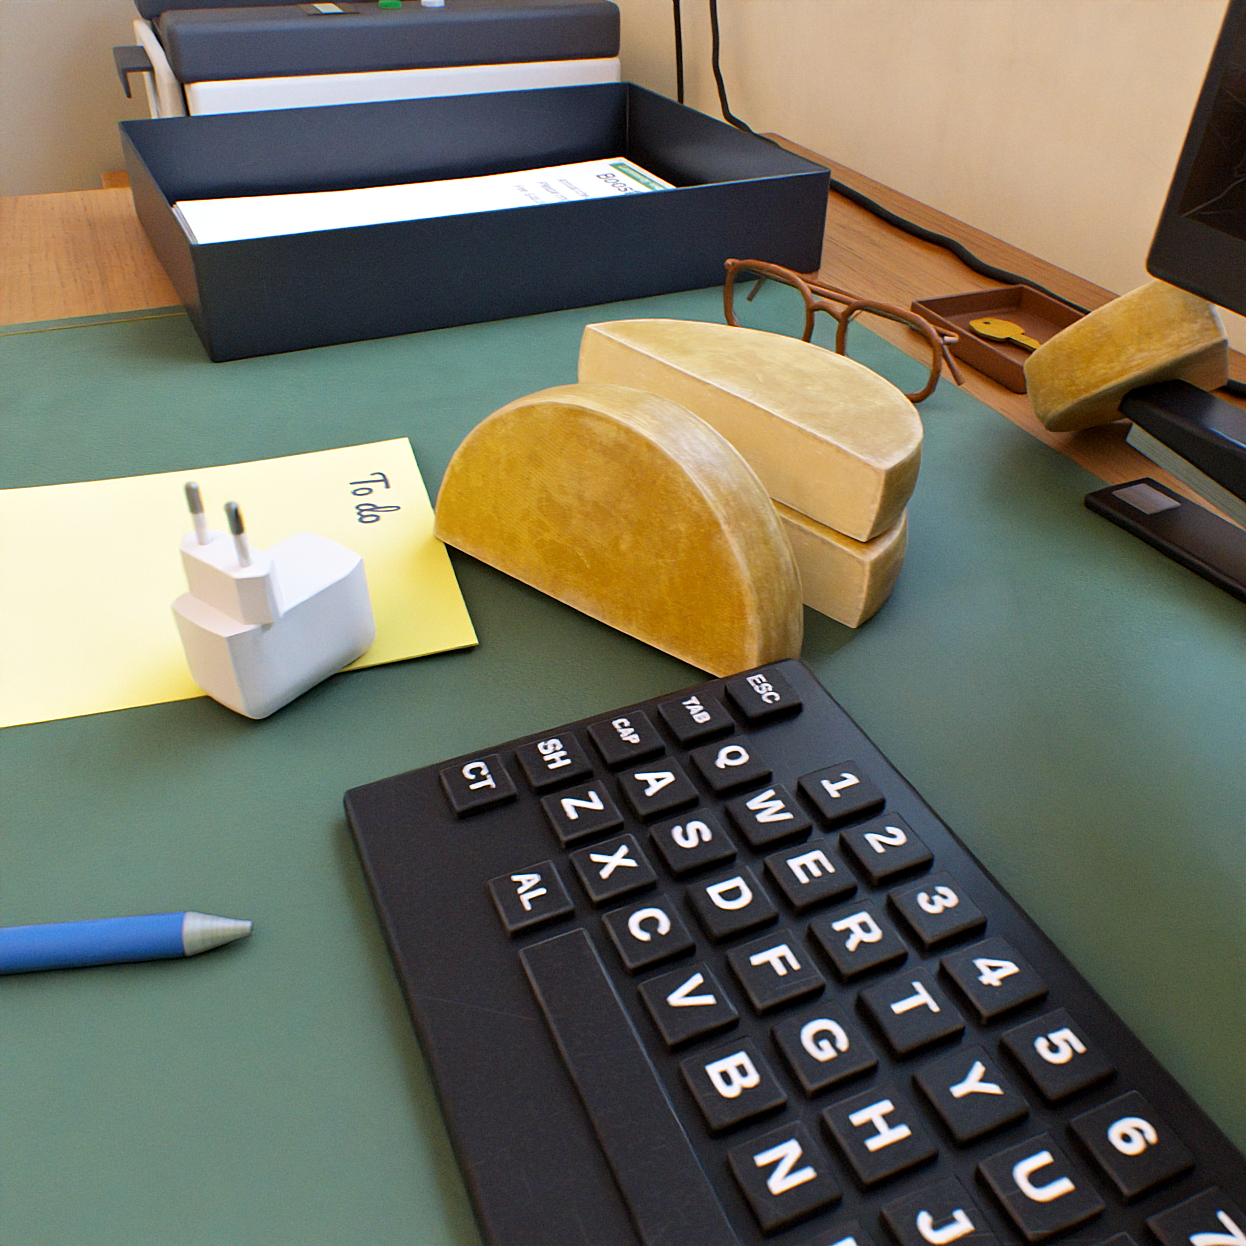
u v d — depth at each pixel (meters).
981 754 0.343
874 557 0.381
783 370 0.427
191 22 0.904
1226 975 0.280
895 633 0.391
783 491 0.401
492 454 0.394
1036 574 0.422
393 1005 0.269
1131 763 0.341
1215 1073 0.259
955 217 0.810
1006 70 0.738
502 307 0.608
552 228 0.598
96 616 0.391
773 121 0.998
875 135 0.873
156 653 0.375
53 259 0.677
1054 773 0.337
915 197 0.846
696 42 1.092
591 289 0.625
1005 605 0.405
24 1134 0.243
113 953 0.273
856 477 0.378
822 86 0.922
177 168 0.738
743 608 0.349
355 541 0.428
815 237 0.669
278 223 0.707
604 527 0.372
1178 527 0.439
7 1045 0.260
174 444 0.492
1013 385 0.547
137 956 0.275
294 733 0.345
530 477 0.385
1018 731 0.351
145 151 0.726
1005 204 0.763
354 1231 0.228
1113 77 0.663
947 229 0.750
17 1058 0.257
